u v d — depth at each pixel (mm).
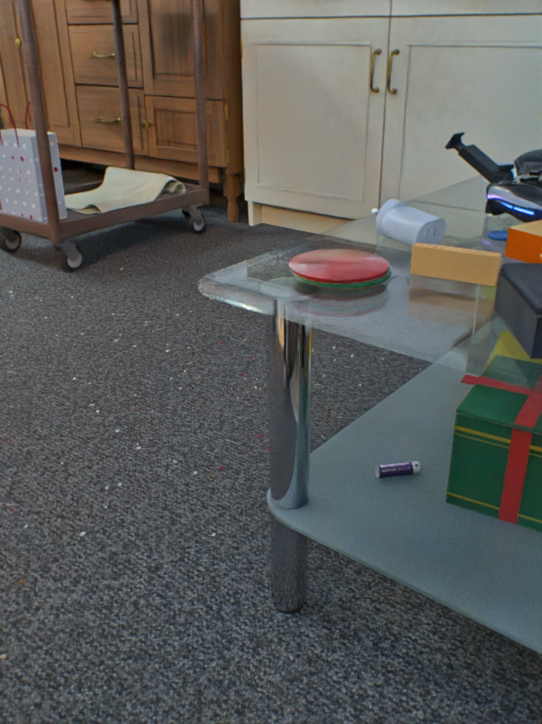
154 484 1044
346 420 1209
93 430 1186
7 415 1234
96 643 775
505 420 683
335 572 873
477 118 1772
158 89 2362
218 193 2862
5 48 2811
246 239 2241
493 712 694
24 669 745
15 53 2782
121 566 886
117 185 2265
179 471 1074
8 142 1899
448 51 1761
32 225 1888
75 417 1226
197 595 840
